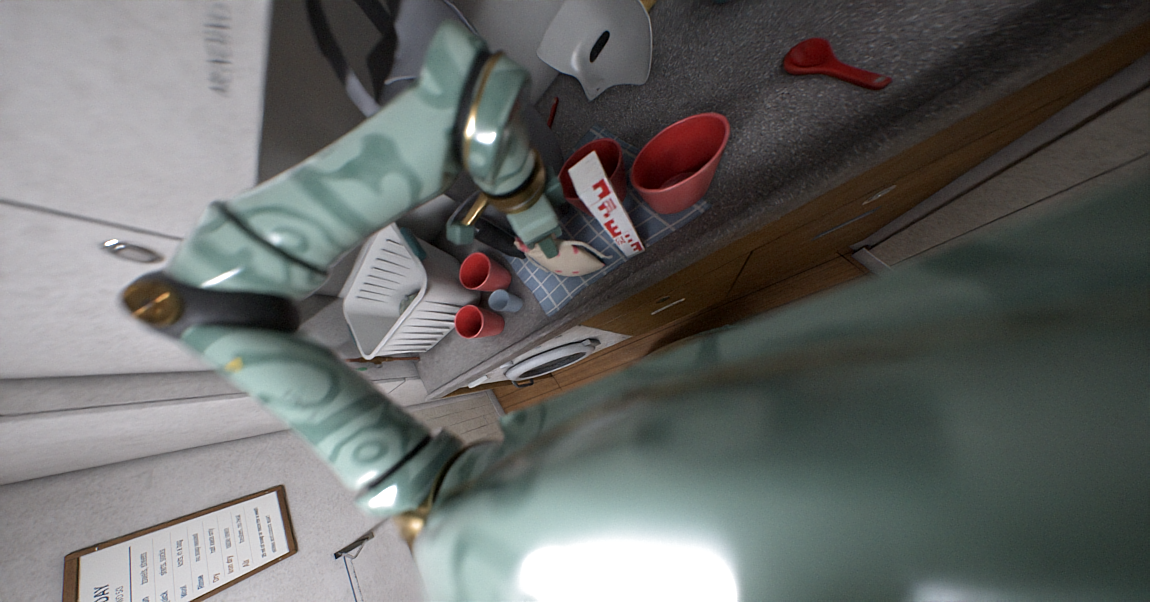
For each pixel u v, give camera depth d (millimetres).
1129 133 318
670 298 659
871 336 66
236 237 158
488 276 525
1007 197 445
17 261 247
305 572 798
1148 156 319
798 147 306
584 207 415
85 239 248
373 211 179
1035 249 66
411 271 748
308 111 420
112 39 155
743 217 327
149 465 727
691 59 360
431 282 517
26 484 598
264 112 404
